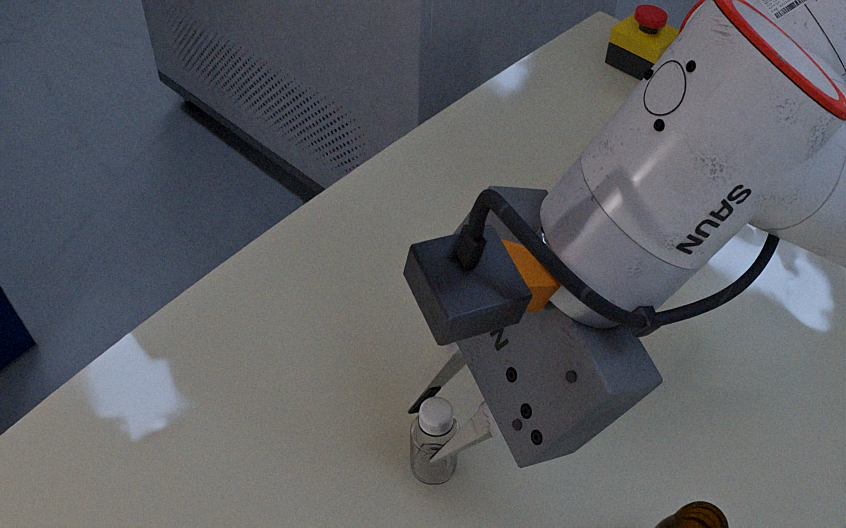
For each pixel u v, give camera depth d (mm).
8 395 1337
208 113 1748
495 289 315
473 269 320
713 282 648
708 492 515
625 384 340
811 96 246
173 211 1679
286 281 638
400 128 1220
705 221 293
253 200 1704
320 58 1263
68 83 2035
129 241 1616
